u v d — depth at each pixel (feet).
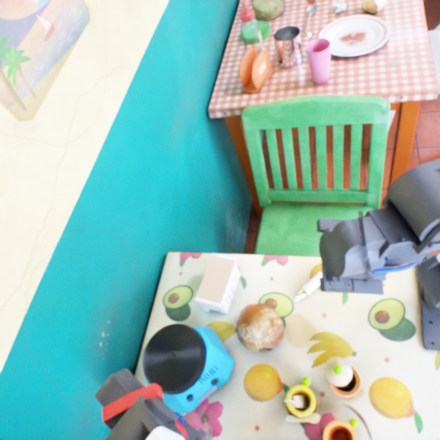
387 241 1.338
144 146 2.922
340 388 2.210
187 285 2.982
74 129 2.176
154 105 3.073
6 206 1.743
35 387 1.907
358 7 4.348
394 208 1.445
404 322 2.377
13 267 1.783
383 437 2.081
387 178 5.800
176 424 1.552
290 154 3.847
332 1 4.568
